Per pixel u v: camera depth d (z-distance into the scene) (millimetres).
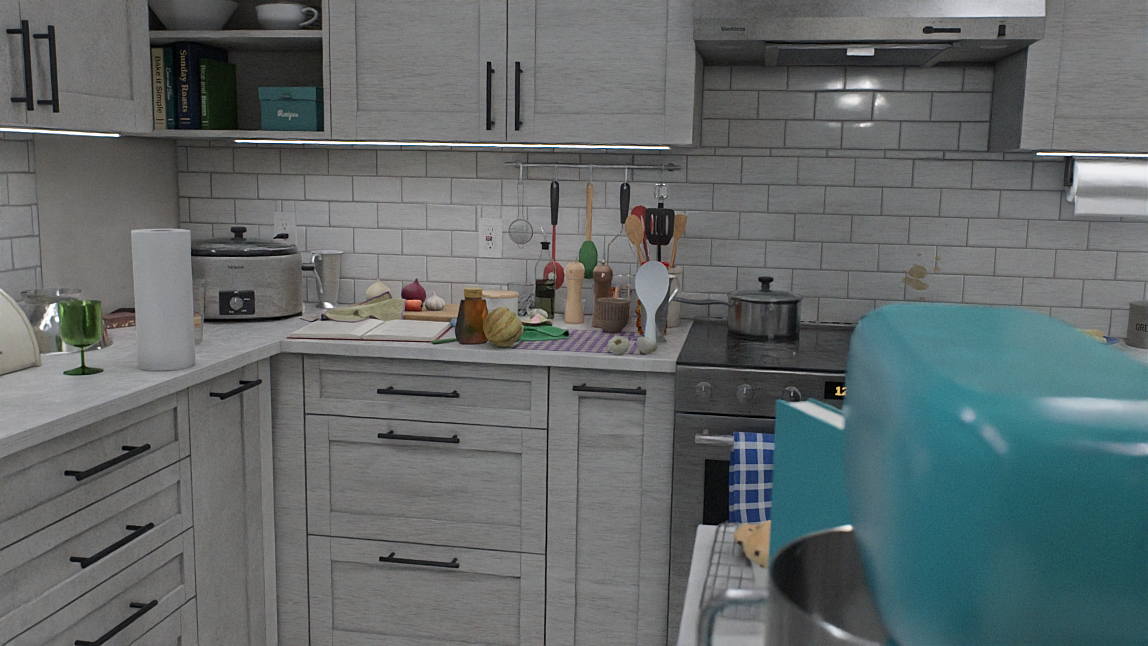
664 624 2403
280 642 2591
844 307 2815
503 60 2553
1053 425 337
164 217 3045
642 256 2892
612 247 2902
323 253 2926
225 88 2929
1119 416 338
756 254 2836
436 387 2424
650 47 2494
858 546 483
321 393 2478
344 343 2408
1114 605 332
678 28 2468
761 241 2829
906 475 373
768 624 582
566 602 2438
